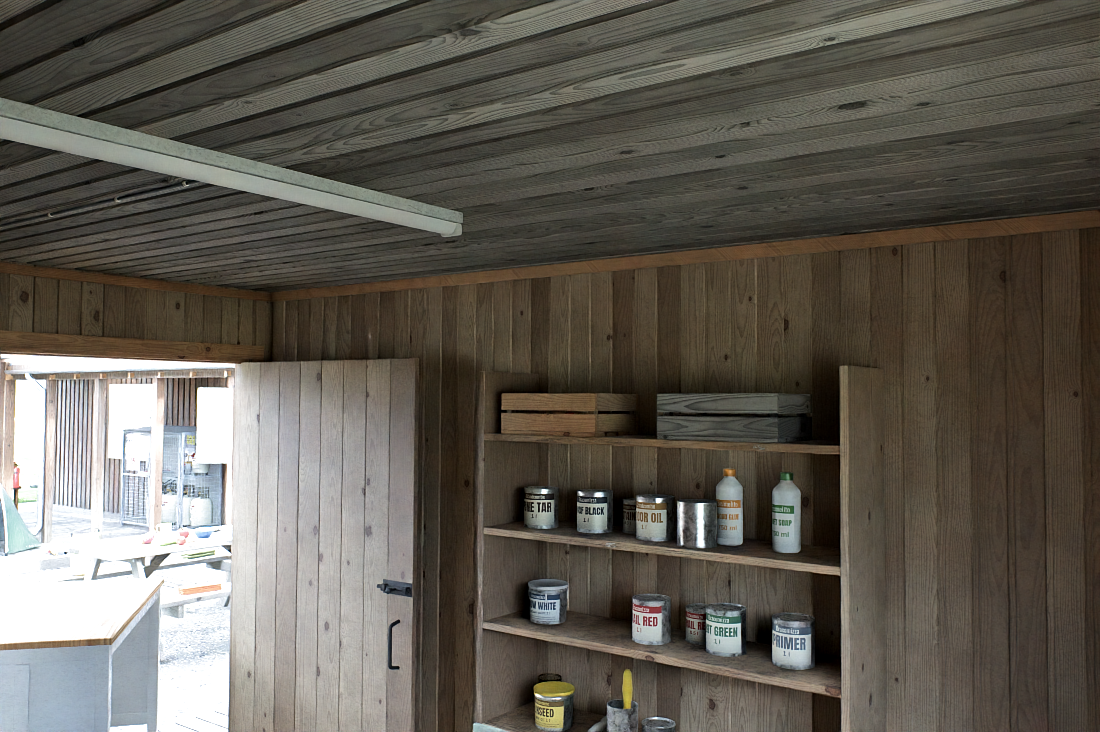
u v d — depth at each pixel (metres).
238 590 3.960
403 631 3.425
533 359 3.271
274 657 3.818
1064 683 2.274
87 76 1.394
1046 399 2.325
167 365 9.757
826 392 2.648
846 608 2.295
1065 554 2.283
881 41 1.219
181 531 7.223
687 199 2.181
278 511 3.835
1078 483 2.271
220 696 5.722
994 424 2.387
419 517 3.569
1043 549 2.311
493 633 3.023
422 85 1.401
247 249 2.966
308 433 3.749
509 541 3.098
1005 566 2.360
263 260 3.190
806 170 1.901
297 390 3.795
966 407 2.428
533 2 1.118
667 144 1.715
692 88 1.407
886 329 2.556
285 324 4.095
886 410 2.548
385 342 3.711
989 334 2.401
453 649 3.444
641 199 2.184
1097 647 2.236
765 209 2.294
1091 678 2.247
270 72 1.349
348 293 3.829
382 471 3.513
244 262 3.252
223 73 1.355
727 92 1.431
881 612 2.498
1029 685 2.319
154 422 10.229
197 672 6.220
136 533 12.548
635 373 3.031
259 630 3.875
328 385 3.694
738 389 2.808
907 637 2.502
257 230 2.619
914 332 2.512
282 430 3.838
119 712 4.676
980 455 2.404
